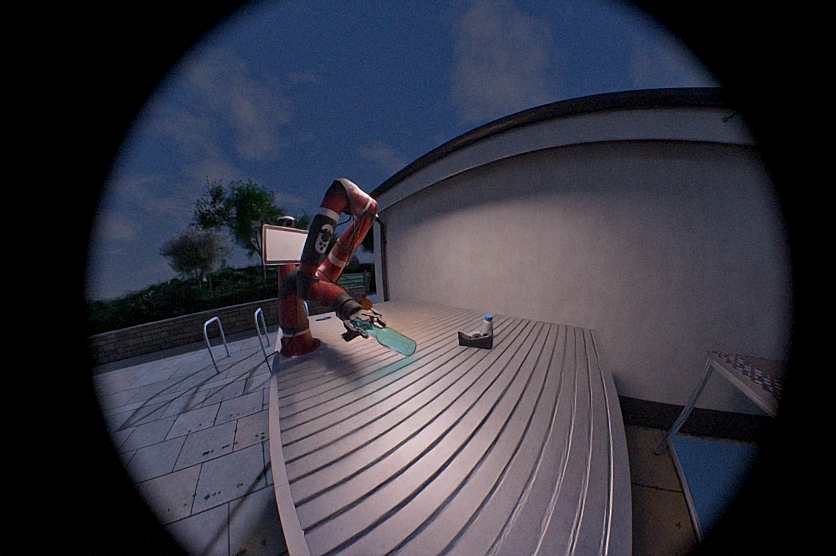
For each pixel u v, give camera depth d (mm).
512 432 282
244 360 1675
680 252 436
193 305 2901
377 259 2745
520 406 354
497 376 500
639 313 709
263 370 1578
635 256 684
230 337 2370
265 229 419
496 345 717
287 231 525
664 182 396
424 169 1421
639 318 710
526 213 1161
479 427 320
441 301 1929
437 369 552
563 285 1082
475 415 345
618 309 819
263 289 5584
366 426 306
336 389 420
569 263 1025
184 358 1071
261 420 855
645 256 632
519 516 116
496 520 117
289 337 560
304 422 280
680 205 361
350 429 290
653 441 450
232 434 578
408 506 146
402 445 276
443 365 576
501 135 882
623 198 647
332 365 550
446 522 122
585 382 382
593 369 431
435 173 1347
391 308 1490
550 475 168
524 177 1090
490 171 1261
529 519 107
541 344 678
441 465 224
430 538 99
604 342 906
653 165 410
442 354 662
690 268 396
